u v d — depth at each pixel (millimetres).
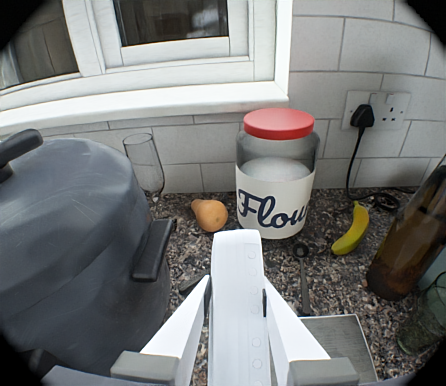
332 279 387
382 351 283
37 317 162
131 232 240
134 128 517
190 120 503
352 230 437
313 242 457
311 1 362
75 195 194
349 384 68
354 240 418
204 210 463
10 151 214
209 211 460
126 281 232
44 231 165
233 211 549
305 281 374
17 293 144
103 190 214
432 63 402
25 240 156
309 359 79
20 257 150
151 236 277
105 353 230
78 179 209
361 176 576
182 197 607
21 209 174
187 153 552
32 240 158
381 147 526
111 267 211
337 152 539
